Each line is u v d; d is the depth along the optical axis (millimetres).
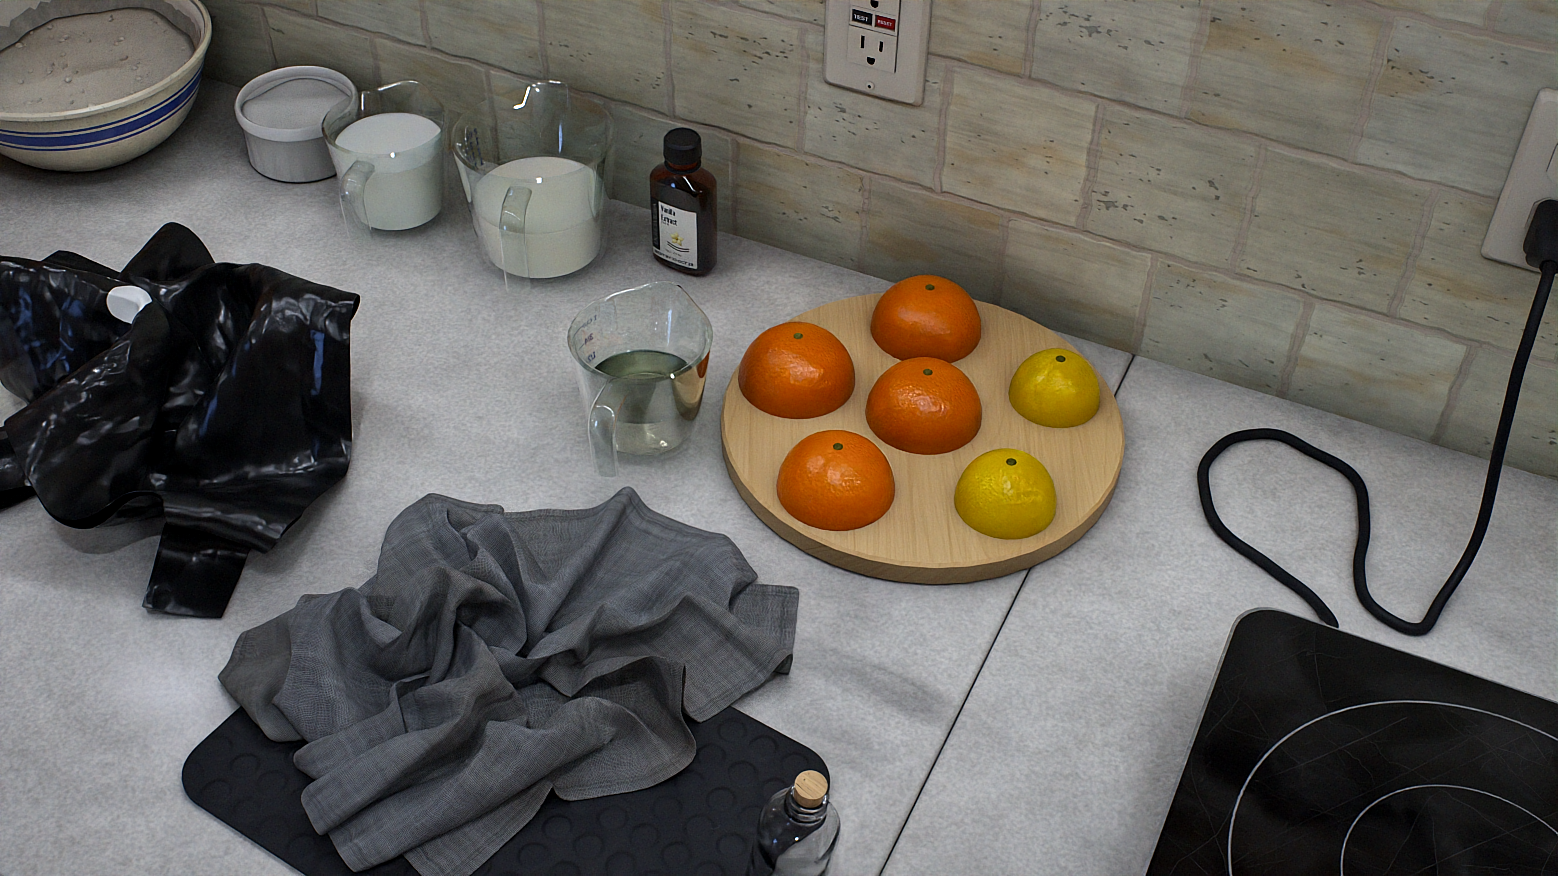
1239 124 1046
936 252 1207
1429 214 1030
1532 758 875
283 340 1063
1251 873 824
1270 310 1120
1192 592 1034
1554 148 967
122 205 1292
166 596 1010
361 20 1304
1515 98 964
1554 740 883
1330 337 1113
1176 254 1124
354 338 1188
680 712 925
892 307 1153
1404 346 1094
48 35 1356
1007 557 1029
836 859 898
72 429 1024
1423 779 865
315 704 925
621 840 900
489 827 903
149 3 1367
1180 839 837
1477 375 1084
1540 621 1022
